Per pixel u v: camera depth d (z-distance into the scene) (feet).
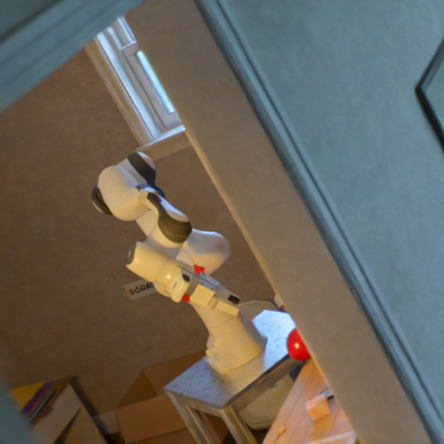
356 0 8.327
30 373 20.481
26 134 18.357
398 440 7.244
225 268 18.227
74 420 19.396
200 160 17.549
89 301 19.369
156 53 6.641
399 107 8.365
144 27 6.595
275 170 6.716
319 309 7.020
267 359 12.302
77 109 17.860
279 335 12.695
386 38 8.570
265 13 7.093
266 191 6.793
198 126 6.755
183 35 6.539
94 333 19.626
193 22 6.486
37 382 20.519
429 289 7.826
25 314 19.939
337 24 7.922
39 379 20.473
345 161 7.369
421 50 9.090
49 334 19.956
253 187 6.810
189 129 6.783
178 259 11.341
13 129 18.396
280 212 6.823
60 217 18.829
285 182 6.728
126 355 19.606
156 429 18.117
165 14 6.519
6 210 19.121
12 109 18.242
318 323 7.065
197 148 6.838
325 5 7.857
